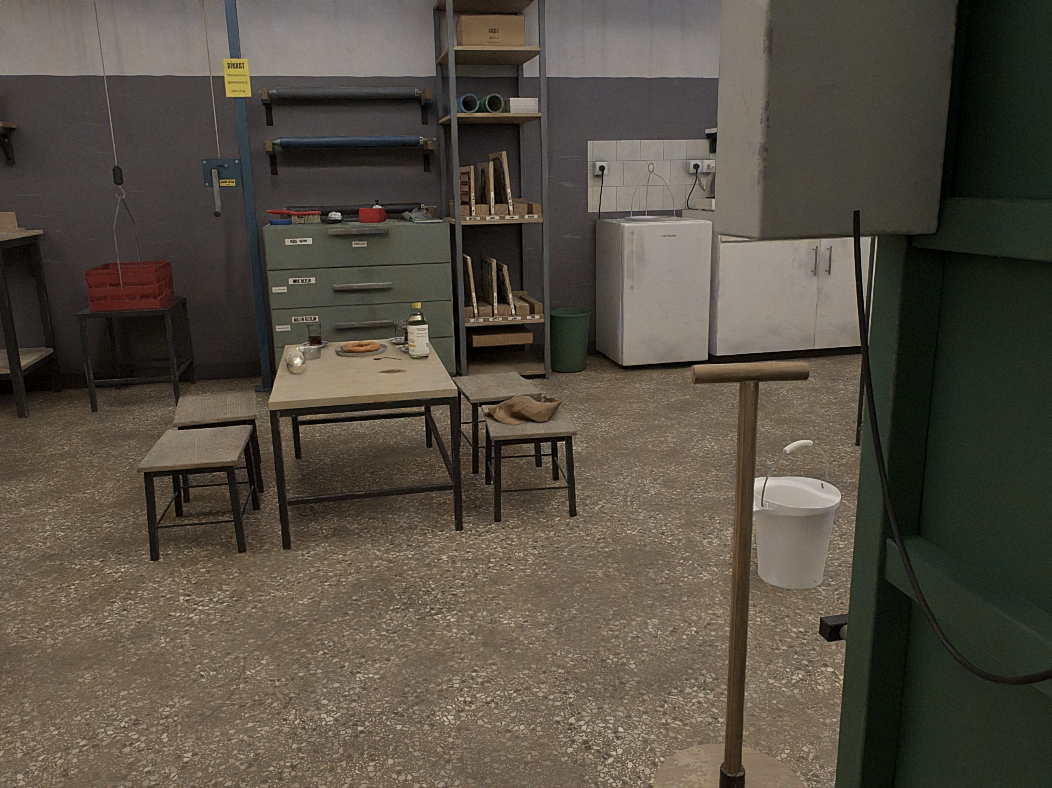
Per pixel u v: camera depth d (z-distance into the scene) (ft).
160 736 5.703
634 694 6.052
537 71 16.120
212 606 7.445
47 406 14.390
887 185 3.158
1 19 14.061
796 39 2.954
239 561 8.322
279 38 15.029
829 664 6.369
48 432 12.857
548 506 9.544
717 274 15.960
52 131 14.599
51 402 14.653
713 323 16.281
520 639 6.806
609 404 13.753
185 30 14.682
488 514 9.354
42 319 15.025
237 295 15.880
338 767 5.363
